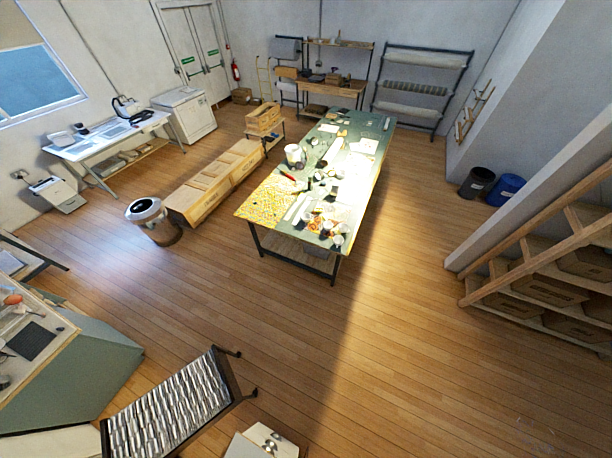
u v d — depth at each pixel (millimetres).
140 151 3890
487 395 1836
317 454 1603
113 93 3527
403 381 1901
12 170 2798
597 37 2045
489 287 1939
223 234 2973
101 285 2470
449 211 3295
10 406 1172
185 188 3008
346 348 2070
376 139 2963
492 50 3582
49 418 1383
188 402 1305
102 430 1193
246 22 4799
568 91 2387
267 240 2647
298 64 5006
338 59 4604
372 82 4659
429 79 4217
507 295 2030
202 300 2367
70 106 3111
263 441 1303
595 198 1456
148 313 2270
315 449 1620
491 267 2074
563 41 2150
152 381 1887
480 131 3019
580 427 1697
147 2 3541
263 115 3723
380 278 2555
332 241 1817
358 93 4326
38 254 2291
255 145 3782
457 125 3835
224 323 2212
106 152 3703
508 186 3053
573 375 1927
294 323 2217
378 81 4562
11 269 2243
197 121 4465
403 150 4449
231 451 1106
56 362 1322
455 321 2237
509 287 1917
